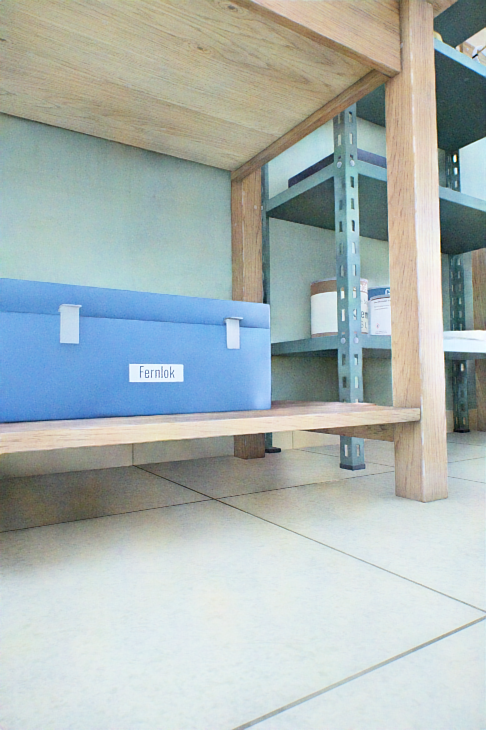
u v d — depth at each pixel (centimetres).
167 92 88.3
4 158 104.0
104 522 67.9
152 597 44.0
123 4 67.7
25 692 30.6
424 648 35.1
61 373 59.9
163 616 40.3
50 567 51.4
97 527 65.6
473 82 142.5
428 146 80.9
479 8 166.3
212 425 57.3
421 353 77.5
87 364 61.7
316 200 126.9
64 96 89.2
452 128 168.4
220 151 111.1
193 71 82.4
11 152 104.8
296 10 69.3
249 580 47.5
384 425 83.4
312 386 146.0
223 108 93.7
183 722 27.7
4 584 47.2
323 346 113.8
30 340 58.1
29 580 48.1
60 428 48.6
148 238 120.5
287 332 142.0
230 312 74.2
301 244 146.3
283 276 142.2
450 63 133.8
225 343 73.4
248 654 34.6
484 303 180.9
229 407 73.3
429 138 81.2
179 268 124.6
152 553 55.3
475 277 184.1
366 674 32.1
